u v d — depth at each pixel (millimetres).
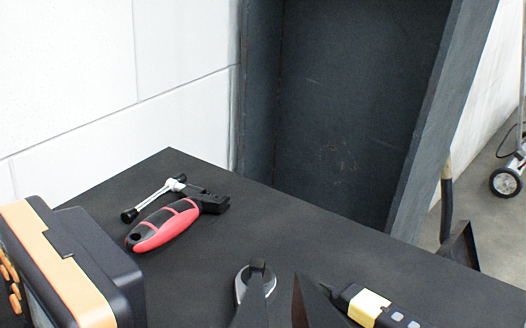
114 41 701
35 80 625
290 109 979
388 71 835
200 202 577
